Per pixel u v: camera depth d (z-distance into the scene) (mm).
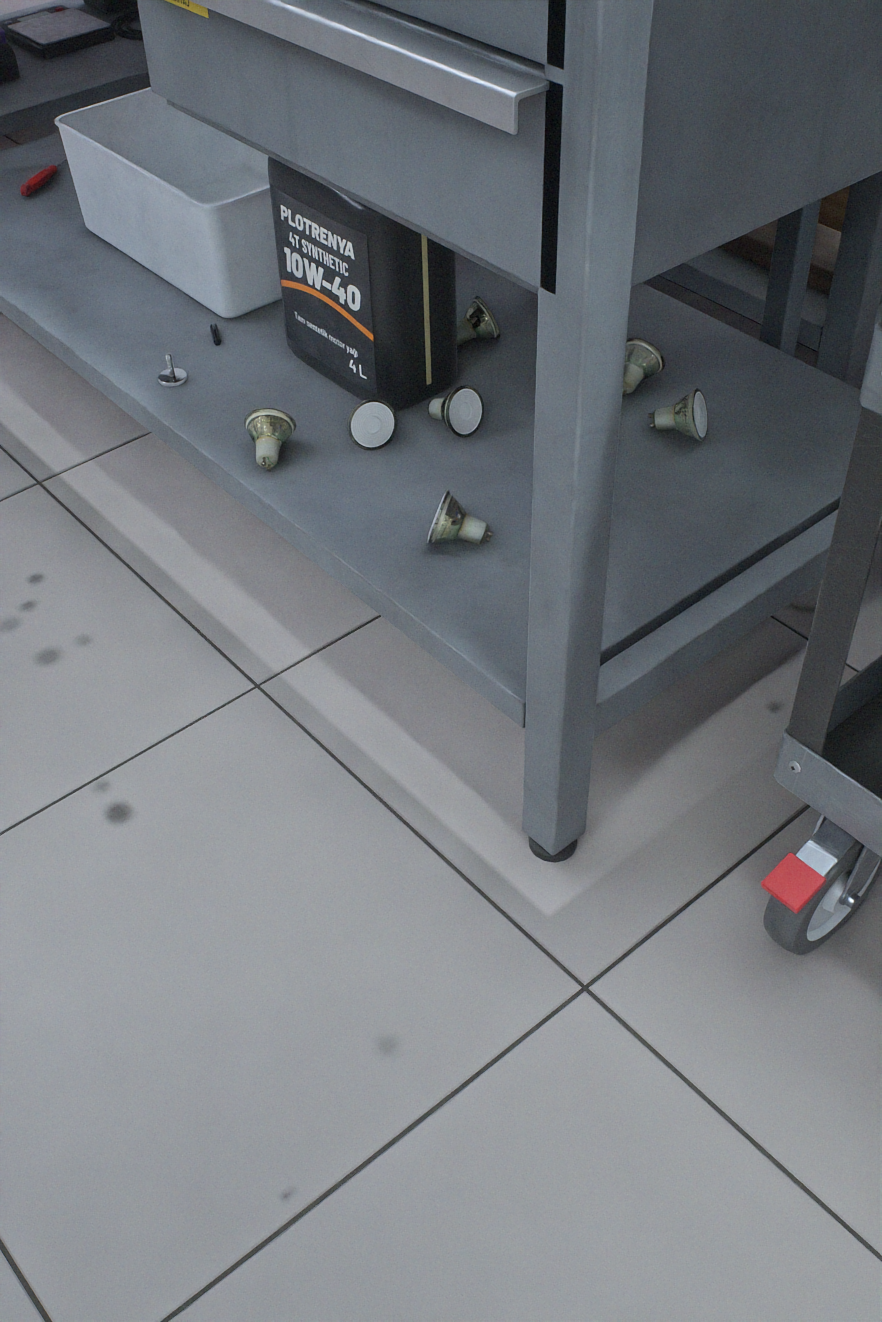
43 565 1422
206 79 946
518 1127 949
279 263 1326
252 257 1420
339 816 1162
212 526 1464
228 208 1363
